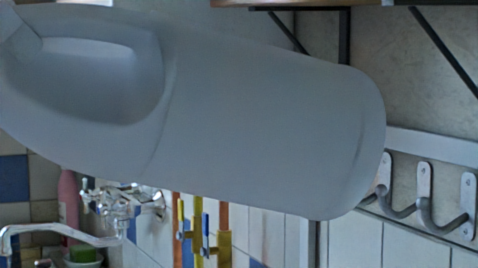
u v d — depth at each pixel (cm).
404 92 88.5
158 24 57.3
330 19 101.3
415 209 86.1
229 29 105.4
